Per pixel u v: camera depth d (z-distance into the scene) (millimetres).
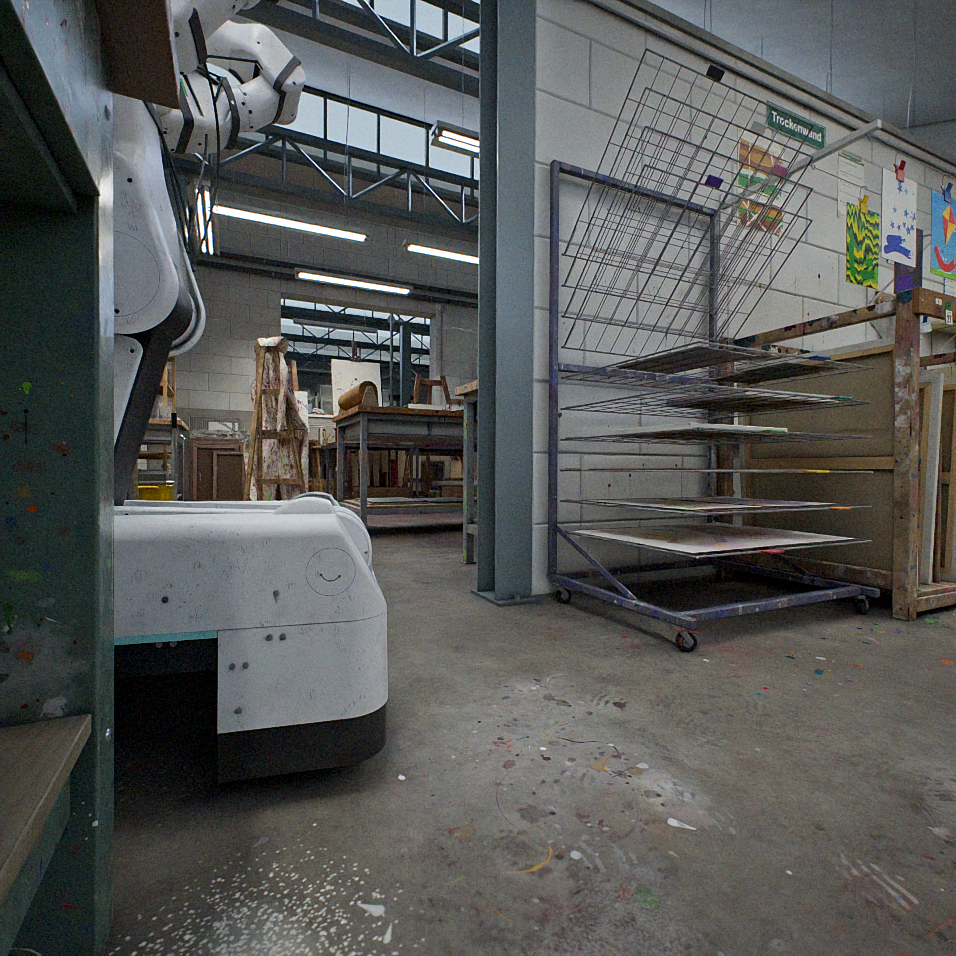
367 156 6276
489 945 494
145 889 558
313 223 5256
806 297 2432
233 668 668
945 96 5871
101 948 469
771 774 774
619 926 515
